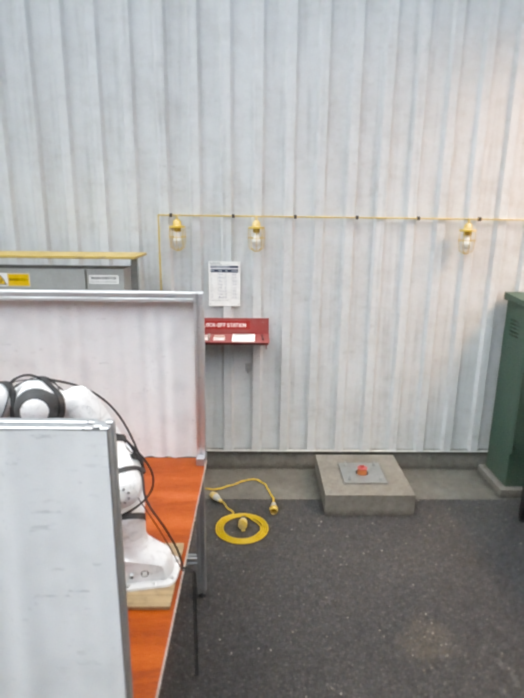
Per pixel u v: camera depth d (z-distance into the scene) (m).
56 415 1.365
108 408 2.356
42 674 0.918
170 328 2.264
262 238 3.288
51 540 0.851
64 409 1.378
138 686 1.249
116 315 2.251
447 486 3.631
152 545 1.593
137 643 1.374
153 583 1.562
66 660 0.912
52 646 0.905
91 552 0.854
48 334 2.268
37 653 0.904
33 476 0.820
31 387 1.366
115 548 0.869
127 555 1.546
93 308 2.242
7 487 0.822
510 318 3.467
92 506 0.832
